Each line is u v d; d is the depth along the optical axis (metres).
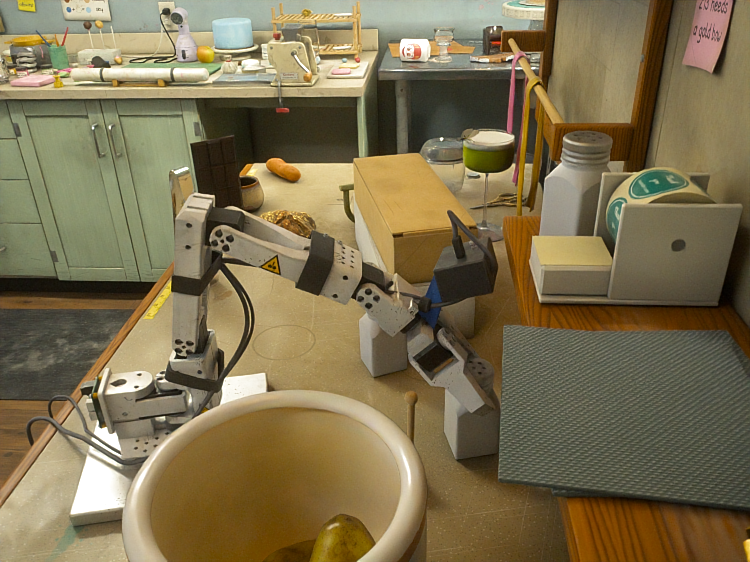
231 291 0.981
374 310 0.590
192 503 0.497
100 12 2.846
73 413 0.746
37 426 2.089
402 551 0.382
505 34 1.261
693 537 0.313
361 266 0.591
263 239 0.599
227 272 0.627
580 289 0.497
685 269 0.477
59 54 2.593
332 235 1.145
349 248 0.610
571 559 0.320
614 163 0.827
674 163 0.621
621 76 0.802
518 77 2.237
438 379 0.616
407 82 2.322
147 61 2.742
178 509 0.481
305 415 0.513
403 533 0.388
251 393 0.744
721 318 0.479
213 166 1.088
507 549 0.571
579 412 0.386
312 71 2.353
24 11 2.875
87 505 0.607
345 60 2.524
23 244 2.659
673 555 0.305
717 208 0.453
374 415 0.479
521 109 2.909
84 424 0.694
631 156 0.702
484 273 0.561
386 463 0.488
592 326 0.474
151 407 0.646
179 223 0.545
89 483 0.631
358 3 2.690
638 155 0.701
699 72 0.566
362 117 2.322
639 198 0.476
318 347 0.847
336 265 0.570
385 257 0.841
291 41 2.202
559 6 1.212
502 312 0.910
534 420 0.381
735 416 0.379
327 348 0.845
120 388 0.638
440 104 2.927
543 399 0.397
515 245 0.593
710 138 0.541
